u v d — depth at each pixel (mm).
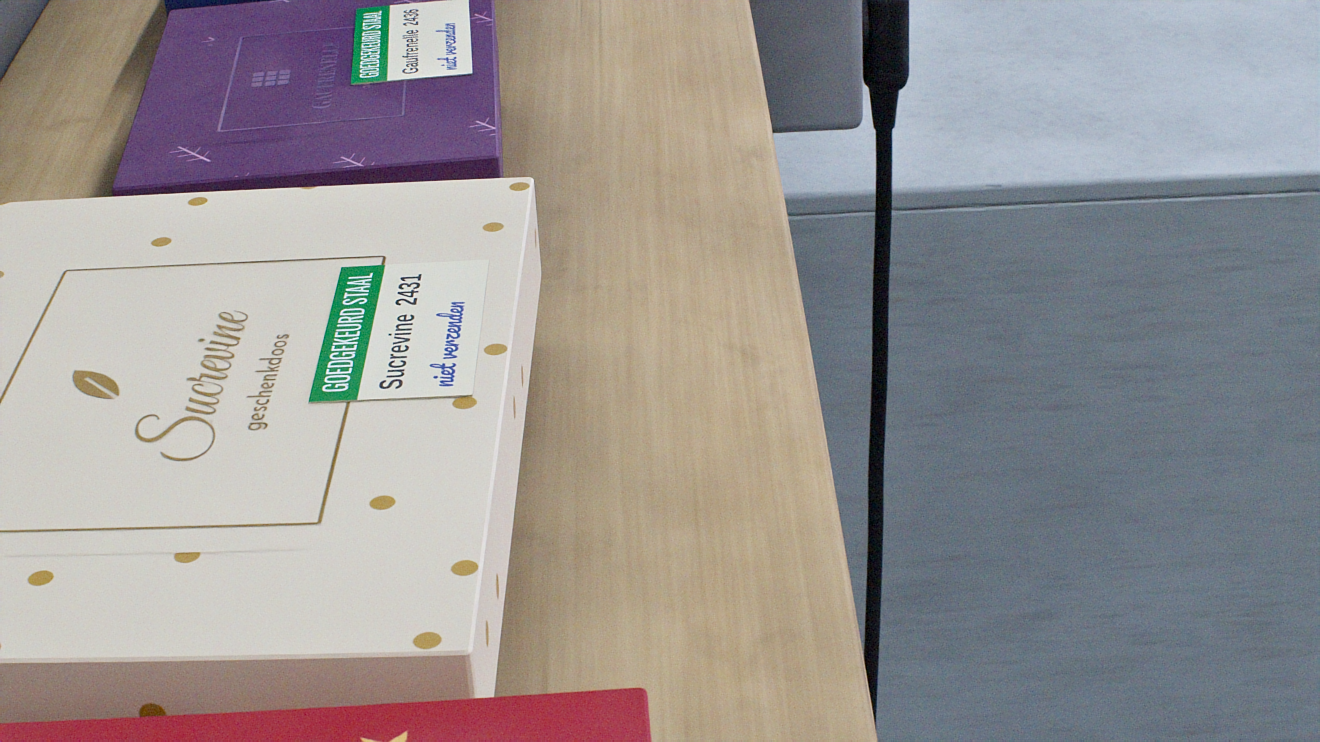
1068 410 1158
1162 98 1178
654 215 627
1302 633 1236
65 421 454
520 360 494
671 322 573
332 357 471
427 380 461
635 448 521
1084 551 1202
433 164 570
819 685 440
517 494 506
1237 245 1113
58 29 784
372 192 543
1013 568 1206
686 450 519
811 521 491
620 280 594
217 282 505
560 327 573
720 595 468
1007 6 1304
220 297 499
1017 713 1256
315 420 450
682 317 575
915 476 1174
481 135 582
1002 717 1257
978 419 1158
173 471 435
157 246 523
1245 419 1164
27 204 548
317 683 384
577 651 454
